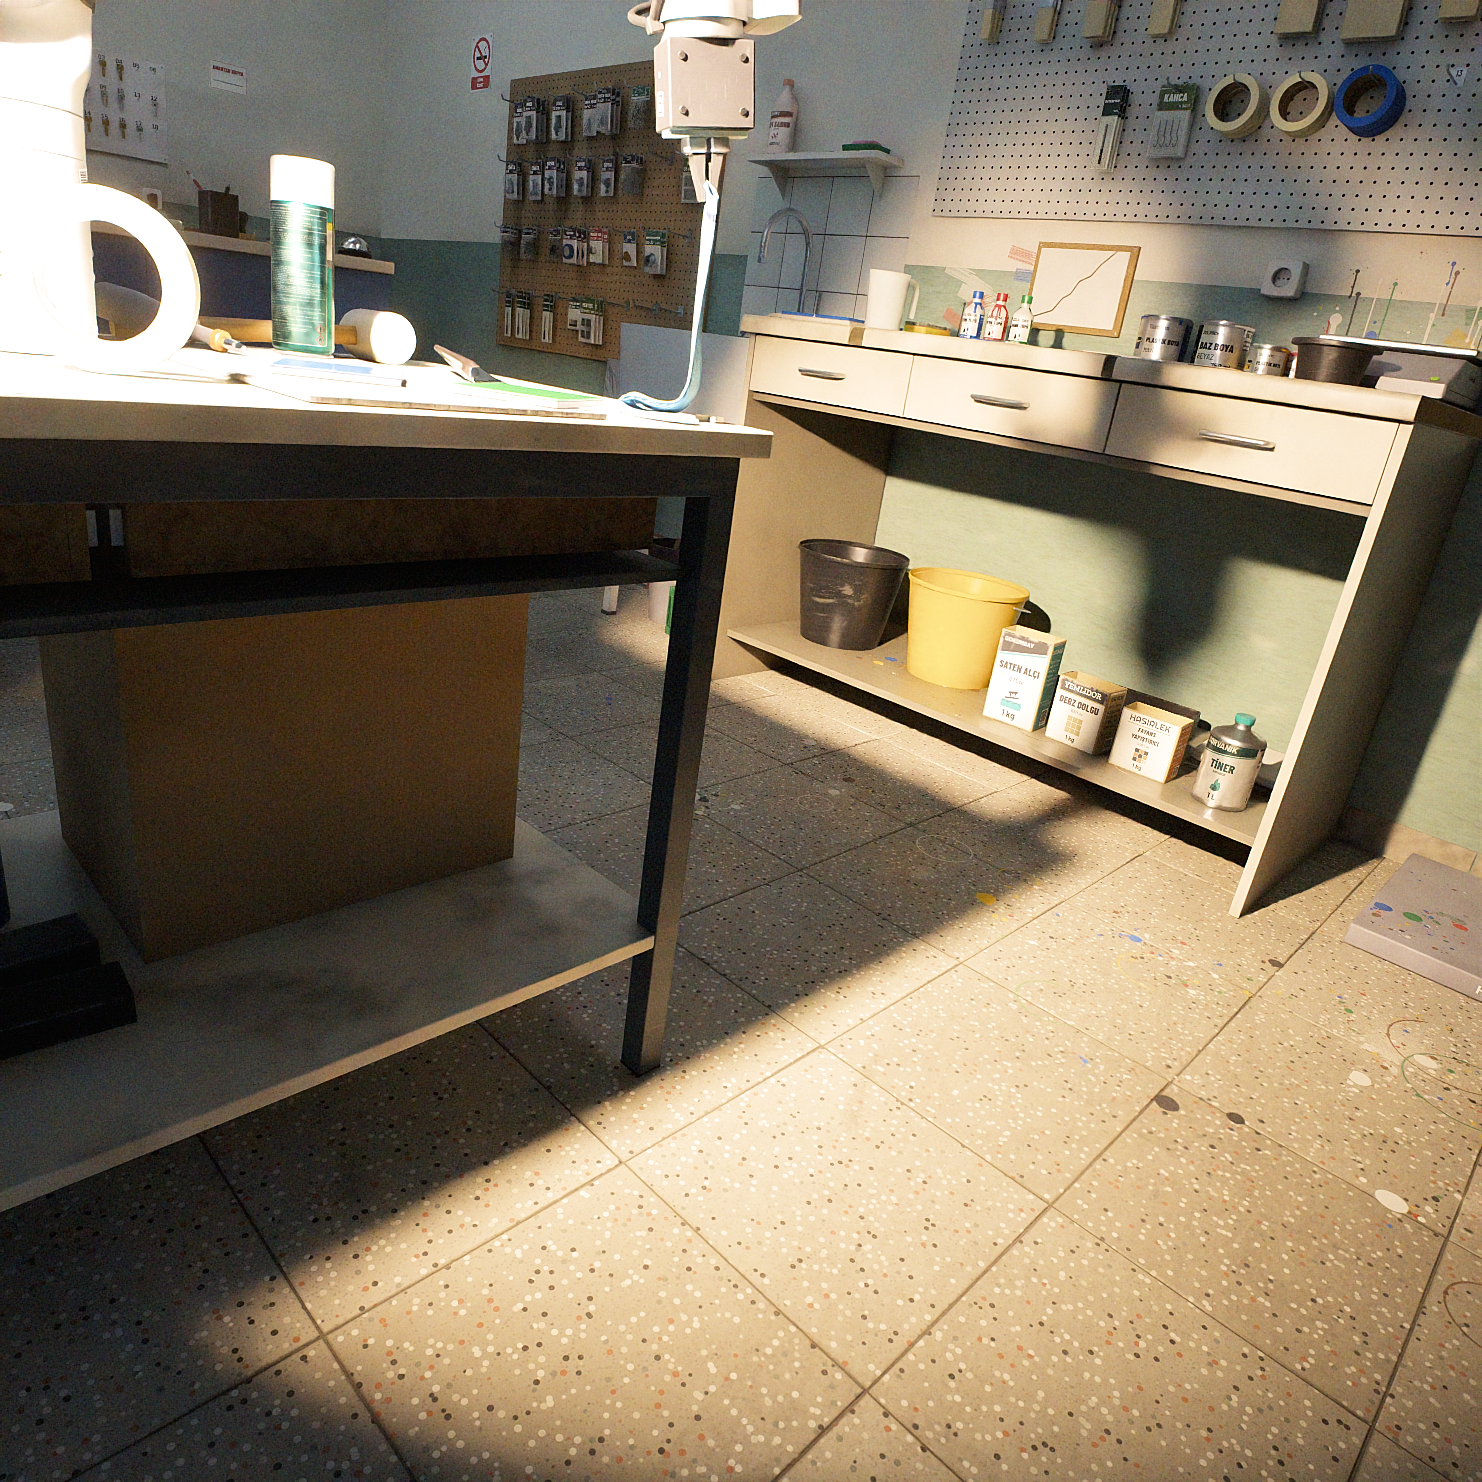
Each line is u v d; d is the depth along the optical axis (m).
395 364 1.173
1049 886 1.800
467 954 1.041
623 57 3.320
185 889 0.955
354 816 1.061
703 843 1.780
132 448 0.594
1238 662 2.285
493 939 1.073
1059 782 2.294
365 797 1.062
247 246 2.334
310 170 0.969
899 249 2.715
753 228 3.055
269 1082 0.834
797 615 2.804
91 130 3.691
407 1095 1.115
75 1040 0.845
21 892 1.031
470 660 1.096
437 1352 0.840
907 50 2.595
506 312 3.945
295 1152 1.018
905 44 2.596
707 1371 0.857
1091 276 2.356
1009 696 2.171
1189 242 2.201
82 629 0.627
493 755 1.164
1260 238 2.100
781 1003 1.370
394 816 1.097
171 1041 0.862
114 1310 0.831
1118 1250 1.041
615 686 2.504
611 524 0.951
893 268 2.738
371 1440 0.764
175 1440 0.742
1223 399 1.648
